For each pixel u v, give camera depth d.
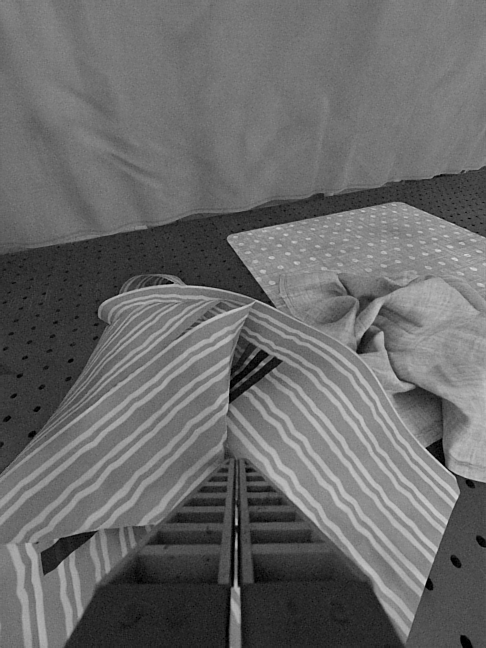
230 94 0.385
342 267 0.370
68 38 0.296
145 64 0.339
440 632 0.127
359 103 0.476
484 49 0.490
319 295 0.318
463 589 0.138
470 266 0.368
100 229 0.450
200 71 0.359
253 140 0.454
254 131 0.445
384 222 0.481
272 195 0.568
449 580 0.141
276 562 0.061
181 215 0.507
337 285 0.298
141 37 0.321
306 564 0.062
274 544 0.064
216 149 0.437
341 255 0.394
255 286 0.341
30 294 0.336
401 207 0.534
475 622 0.129
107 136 0.374
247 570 0.056
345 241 0.427
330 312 0.278
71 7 0.277
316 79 0.423
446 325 0.228
